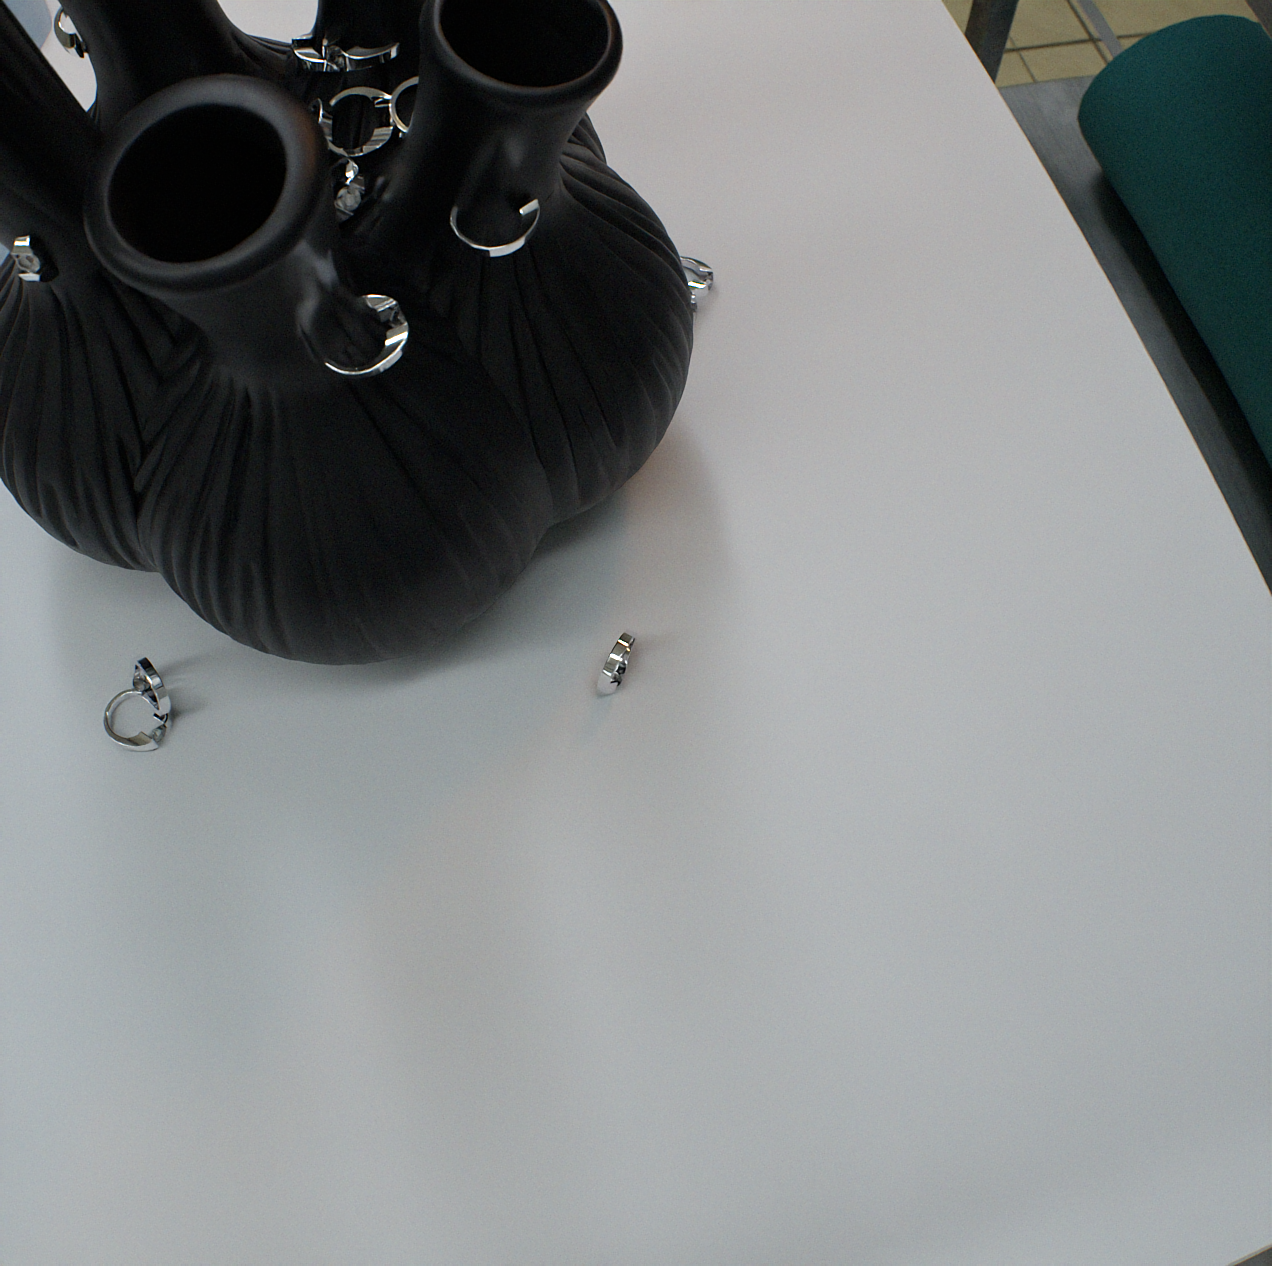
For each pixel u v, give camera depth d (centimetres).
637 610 49.0
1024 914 44.7
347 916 44.8
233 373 35.7
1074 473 51.1
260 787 46.5
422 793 46.4
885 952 44.3
